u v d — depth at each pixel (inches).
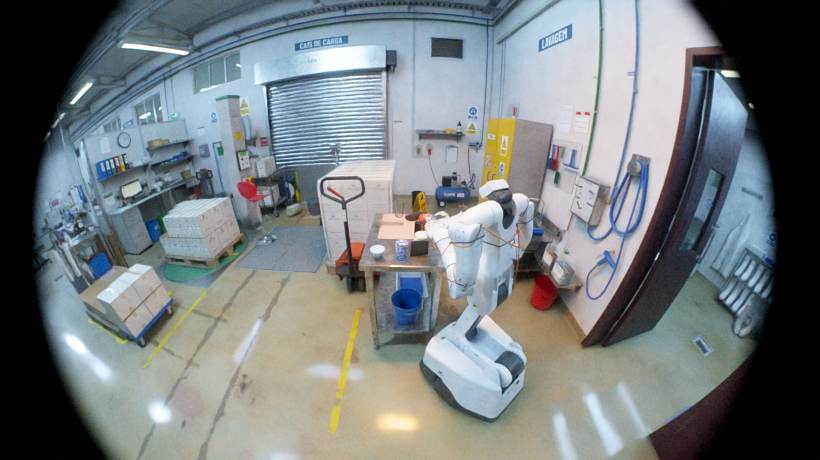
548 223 86.62
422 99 150.83
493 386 40.45
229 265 100.59
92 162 66.34
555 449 34.55
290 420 43.08
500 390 39.84
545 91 80.68
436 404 49.75
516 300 83.65
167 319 63.30
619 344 57.66
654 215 37.36
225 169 174.81
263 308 77.29
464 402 44.48
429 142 166.78
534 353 61.32
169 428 30.42
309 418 44.44
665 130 30.63
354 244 88.59
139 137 103.12
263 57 129.59
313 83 143.07
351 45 130.26
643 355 50.78
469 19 118.27
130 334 45.29
